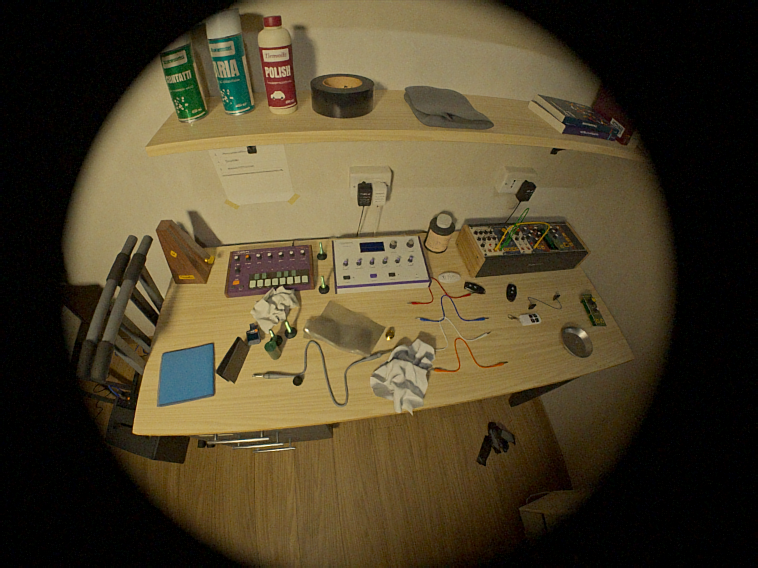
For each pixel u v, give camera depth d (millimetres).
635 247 825
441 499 1139
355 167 803
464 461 1240
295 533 1027
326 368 706
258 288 803
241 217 895
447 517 1094
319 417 634
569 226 964
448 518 1092
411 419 1349
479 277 918
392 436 1297
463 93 667
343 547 1008
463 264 948
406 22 521
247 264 847
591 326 825
